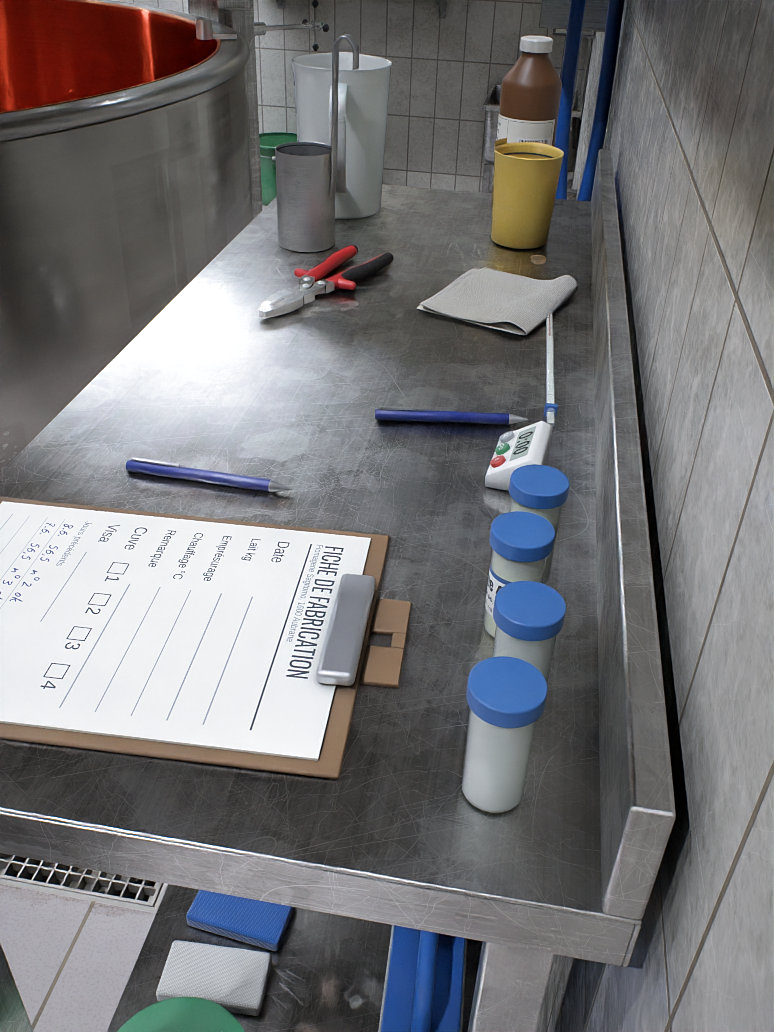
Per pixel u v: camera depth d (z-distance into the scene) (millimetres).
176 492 733
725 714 386
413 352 965
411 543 687
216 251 2357
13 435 1961
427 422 842
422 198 1434
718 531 441
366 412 853
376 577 647
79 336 1987
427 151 4421
